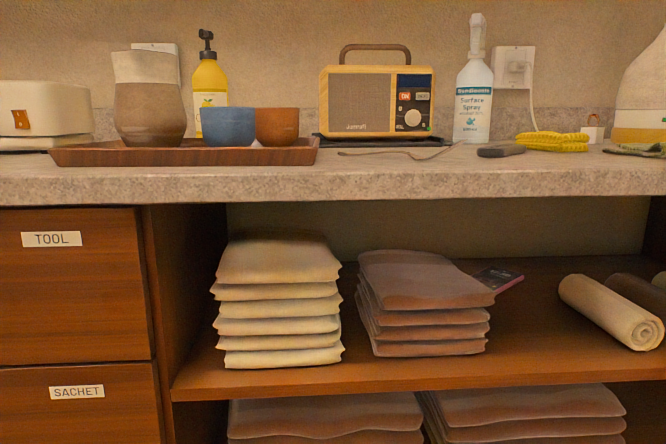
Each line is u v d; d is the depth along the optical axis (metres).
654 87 0.712
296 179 0.445
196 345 0.633
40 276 0.468
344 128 0.749
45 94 0.620
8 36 0.845
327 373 0.564
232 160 0.486
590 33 0.919
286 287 0.554
